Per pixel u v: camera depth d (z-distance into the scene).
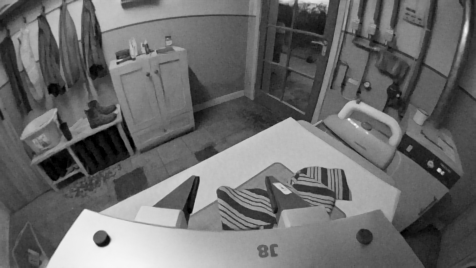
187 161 1.524
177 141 1.725
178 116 1.617
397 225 0.796
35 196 0.755
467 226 0.456
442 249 0.645
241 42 2.091
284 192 0.085
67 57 0.765
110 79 1.266
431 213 0.740
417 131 0.649
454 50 0.512
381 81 1.119
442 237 0.757
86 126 1.112
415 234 0.904
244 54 2.234
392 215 0.275
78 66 0.909
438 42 0.602
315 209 0.069
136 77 1.149
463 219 0.561
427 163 0.579
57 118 0.902
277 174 0.376
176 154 1.579
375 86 1.178
